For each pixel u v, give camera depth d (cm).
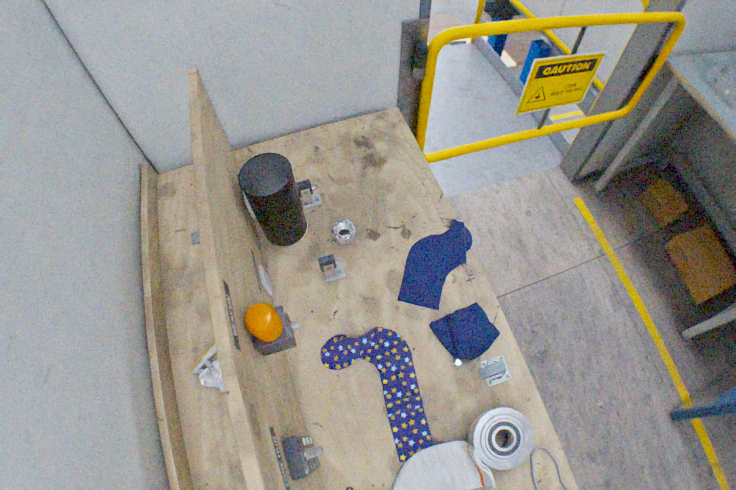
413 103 110.1
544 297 165.4
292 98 95.8
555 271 171.2
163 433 60.2
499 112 220.3
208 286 41.4
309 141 98.3
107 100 76.4
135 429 54.1
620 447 132.1
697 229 165.9
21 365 34.9
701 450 126.8
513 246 178.0
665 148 197.1
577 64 109.9
